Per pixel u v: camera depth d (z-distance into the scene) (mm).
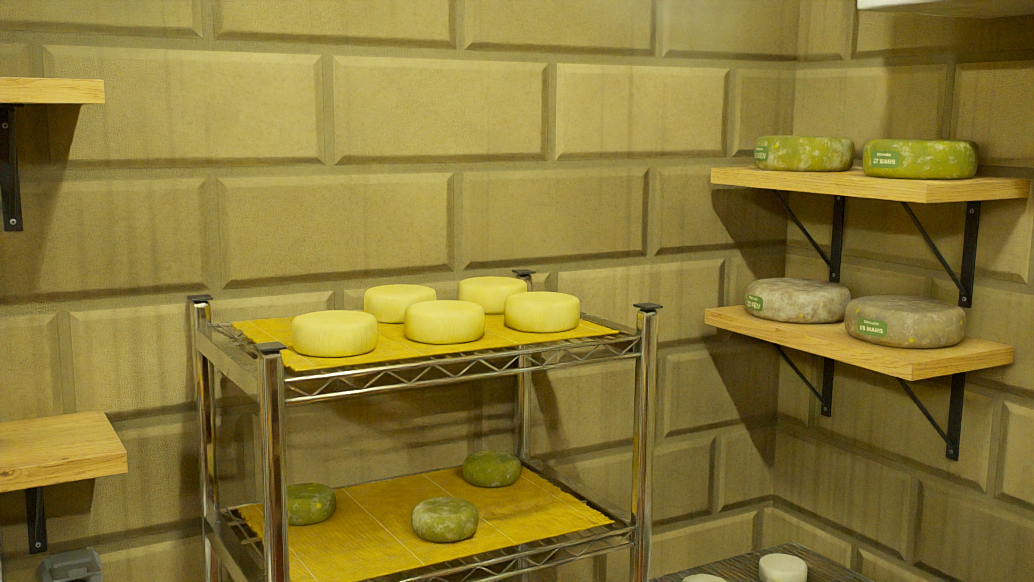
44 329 1485
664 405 2080
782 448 2236
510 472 1707
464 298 1656
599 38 1867
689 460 2137
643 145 1953
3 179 1424
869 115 1958
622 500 2065
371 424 1764
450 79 1735
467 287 1649
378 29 1659
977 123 1759
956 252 1815
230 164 1577
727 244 2095
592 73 1871
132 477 1579
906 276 1913
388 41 1670
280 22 1580
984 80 1742
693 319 2082
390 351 1389
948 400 1855
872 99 1949
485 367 1858
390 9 1664
